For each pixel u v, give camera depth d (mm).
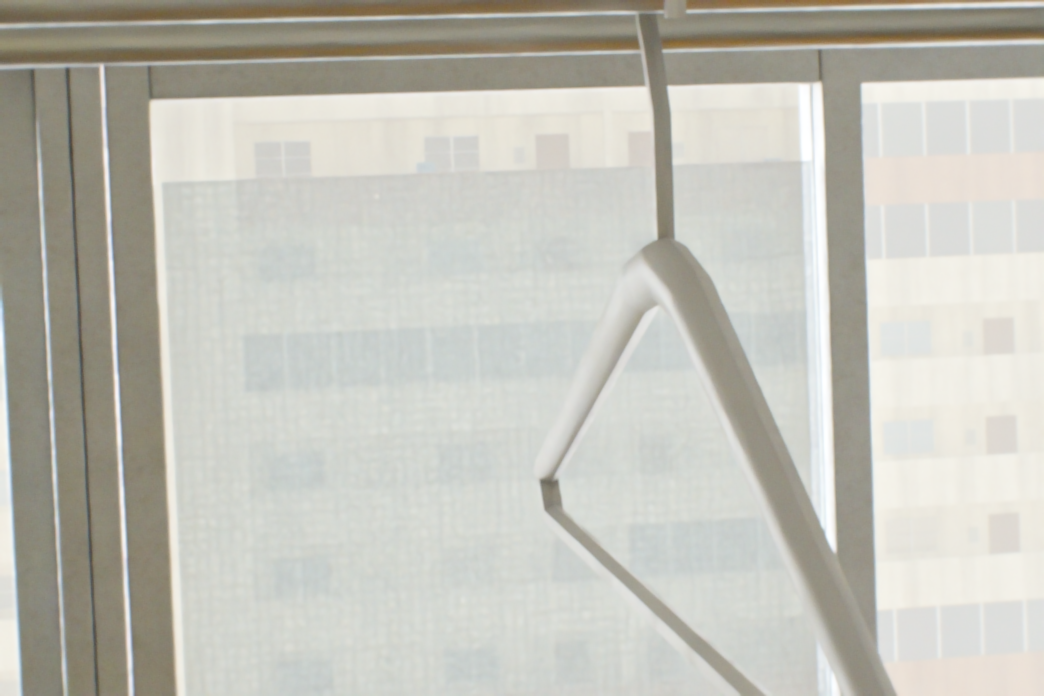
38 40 733
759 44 780
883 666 484
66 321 1916
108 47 738
